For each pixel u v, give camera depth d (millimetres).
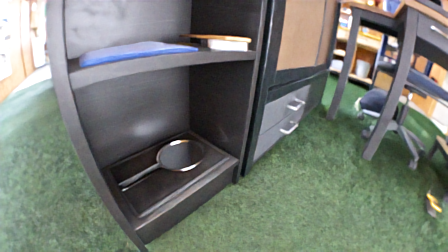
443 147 453
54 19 72
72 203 327
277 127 550
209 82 405
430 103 1763
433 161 591
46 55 3177
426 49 341
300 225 362
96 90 278
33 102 868
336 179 509
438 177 455
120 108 336
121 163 363
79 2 175
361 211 387
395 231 291
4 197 224
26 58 1883
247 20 280
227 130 421
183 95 461
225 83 373
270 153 621
